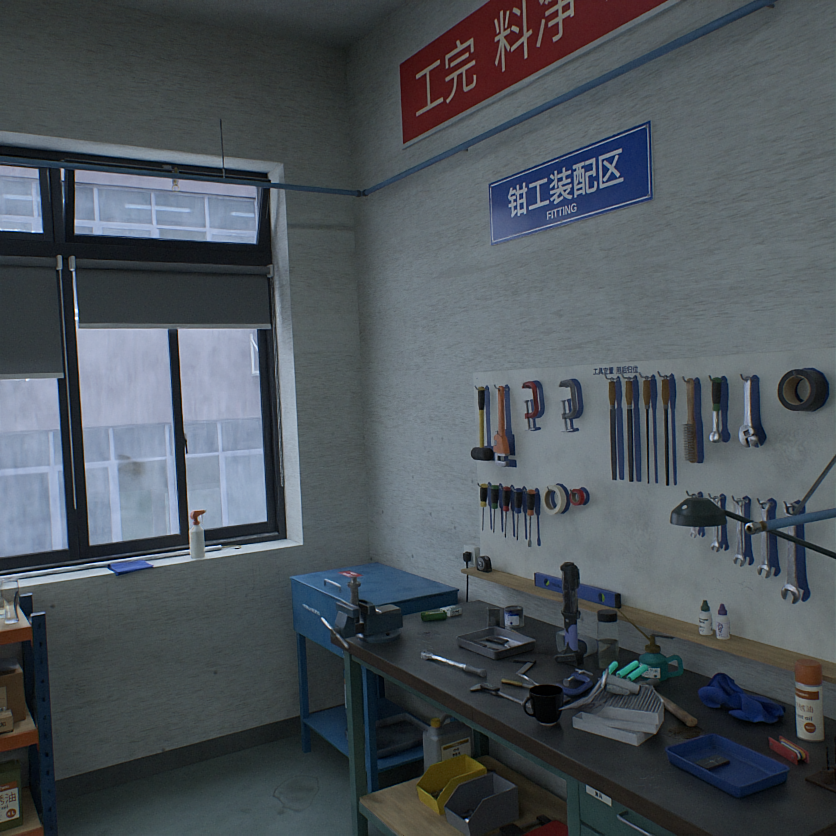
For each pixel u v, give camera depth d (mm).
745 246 2487
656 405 2790
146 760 4047
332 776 3960
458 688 2684
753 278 2470
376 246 4395
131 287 4155
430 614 3475
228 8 4003
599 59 2948
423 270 4015
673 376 2721
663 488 2787
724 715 2387
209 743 4207
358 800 3385
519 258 3390
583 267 3076
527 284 3356
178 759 4127
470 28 3548
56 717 3839
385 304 4350
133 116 3979
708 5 2551
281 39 4362
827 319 2282
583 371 3081
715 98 2547
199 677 4180
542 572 3355
